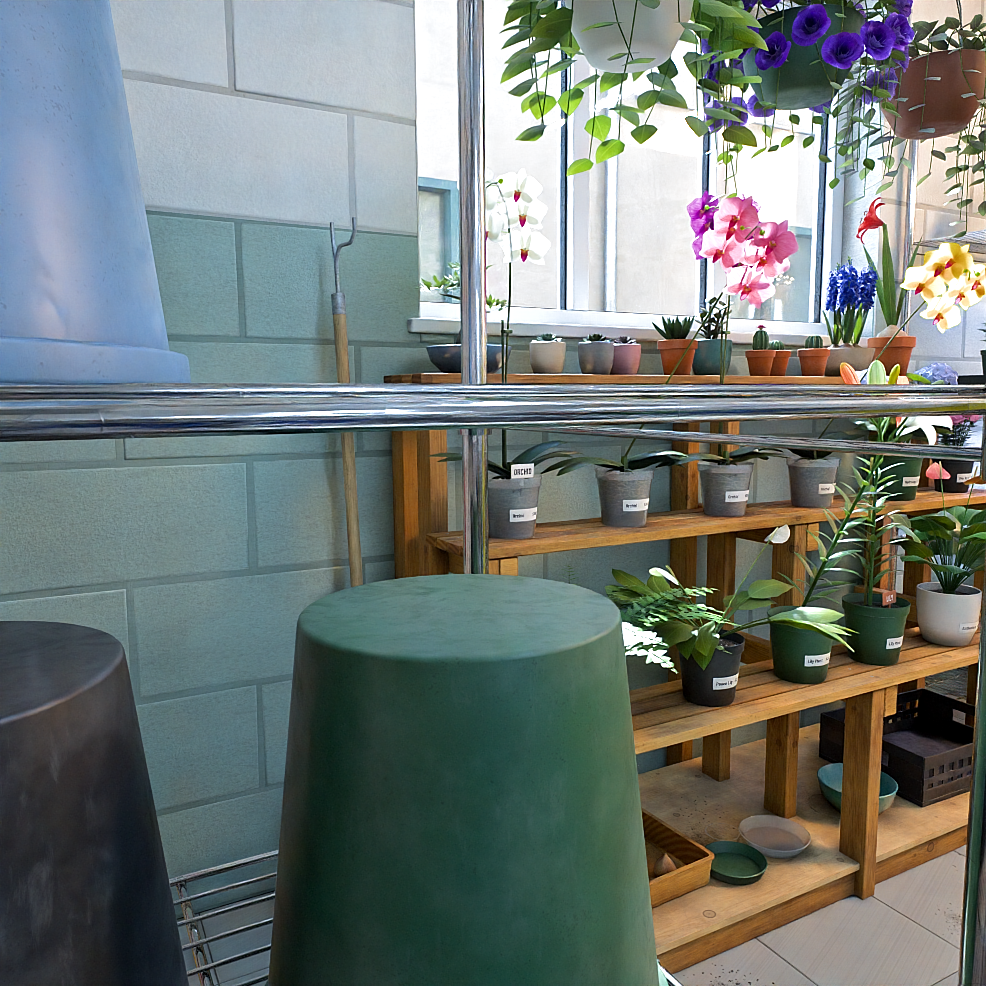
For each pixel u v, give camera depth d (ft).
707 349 6.379
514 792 1.317
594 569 6.554
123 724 1.280
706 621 6.535
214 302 4.974
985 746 1.134
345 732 1.354
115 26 4.578
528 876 1.324
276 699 5.407
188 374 1.264
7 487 4.551
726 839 5.682
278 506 5.288
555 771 1.346
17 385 0.573
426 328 5.581
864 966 4.766
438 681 1.301
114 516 4.828
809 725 8.001
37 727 1.104
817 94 4.708
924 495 6.745
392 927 1.316
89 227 1.041
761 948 4.929
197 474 5.029
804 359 6.857
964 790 6.306
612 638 1.471
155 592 4.981
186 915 2.084
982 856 1.147
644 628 4.280
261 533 5.253
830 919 5.195
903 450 1.247
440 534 4.992
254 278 5.072
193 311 4.921
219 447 5.072
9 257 0.935
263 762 5.414
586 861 1.380
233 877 5.391
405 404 0.656
